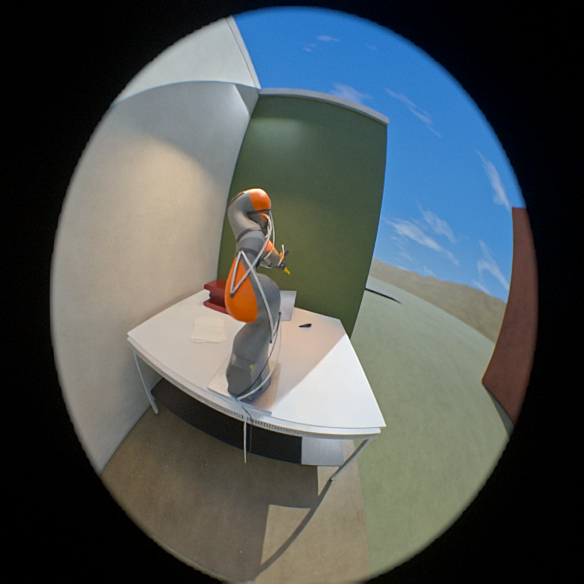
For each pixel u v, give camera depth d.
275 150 1.487
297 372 0.853
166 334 0.744
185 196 0.964
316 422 0.573
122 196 0.367
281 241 1.765
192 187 1.007
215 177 1.277
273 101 1.259
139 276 0.691
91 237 0.217
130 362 0.623
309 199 1.621
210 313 1.163
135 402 0.613
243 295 0.512
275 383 0.721
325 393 0.744
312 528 0.414
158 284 0.912
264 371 0.654
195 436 0.821
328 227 1.681
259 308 0.543
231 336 0.987
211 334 0.915
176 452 0.617
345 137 1.358
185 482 0.462
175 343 0.719
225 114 0.919
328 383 0.819
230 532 0.289
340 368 0.968
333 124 1.320
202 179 1.095
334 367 0.966
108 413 0.293
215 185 1.332
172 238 0.969
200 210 1.237
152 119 0.286
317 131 1.374
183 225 1.062
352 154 1.416
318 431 0.535
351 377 0.899
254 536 0.313
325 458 0.792
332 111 1.255
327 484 0.742
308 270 1.819
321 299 1.887
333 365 0.985
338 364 1.005
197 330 0.888
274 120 1.360
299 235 1.732
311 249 1.759
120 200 0.363
